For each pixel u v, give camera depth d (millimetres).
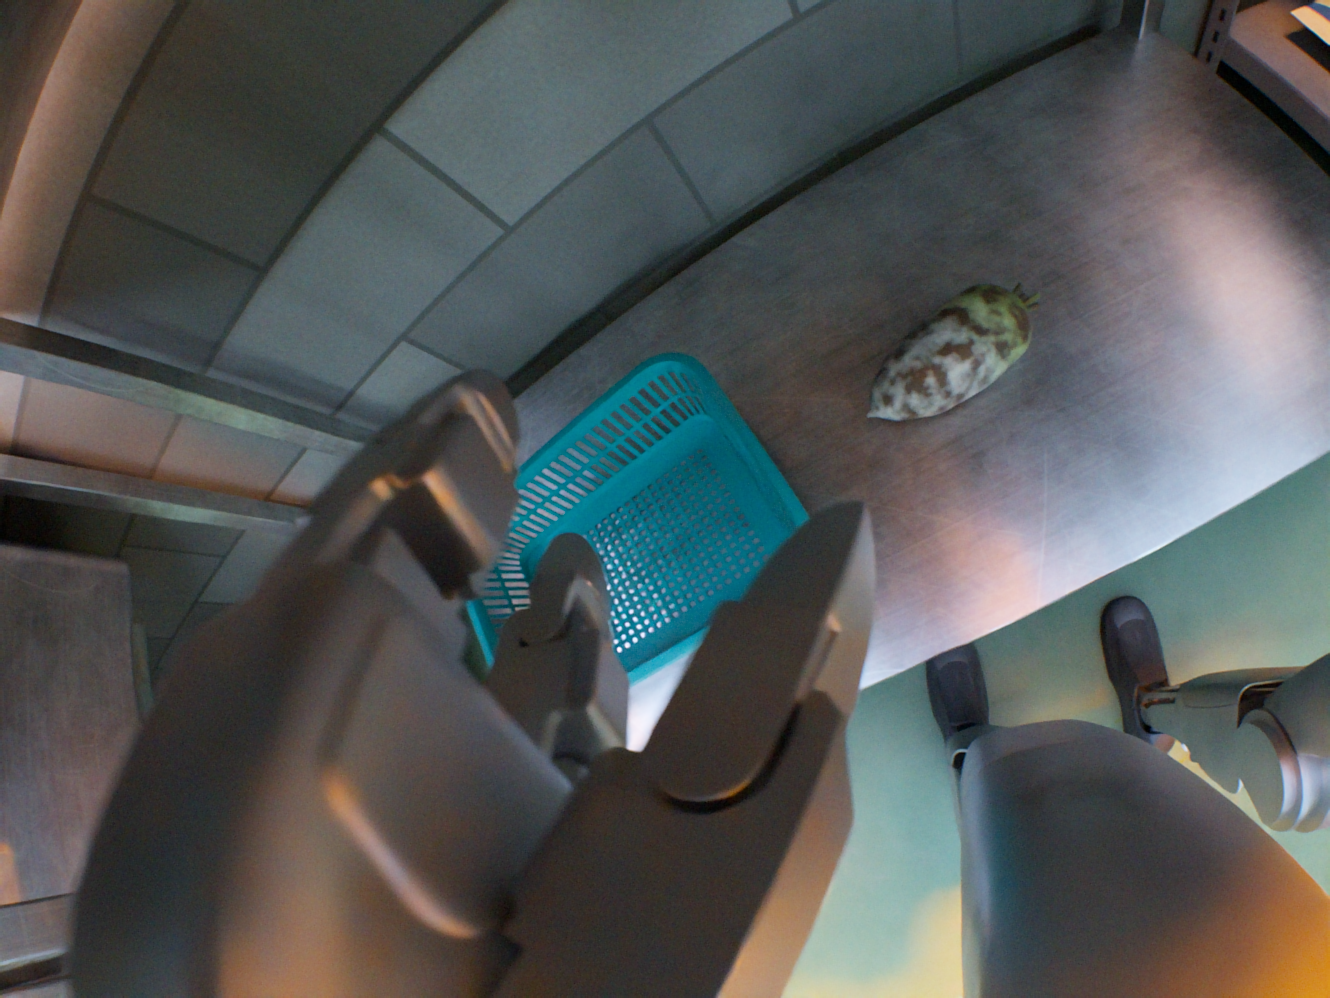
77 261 347
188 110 286
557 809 71
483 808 56
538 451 595
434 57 333
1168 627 484
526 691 116
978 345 395
